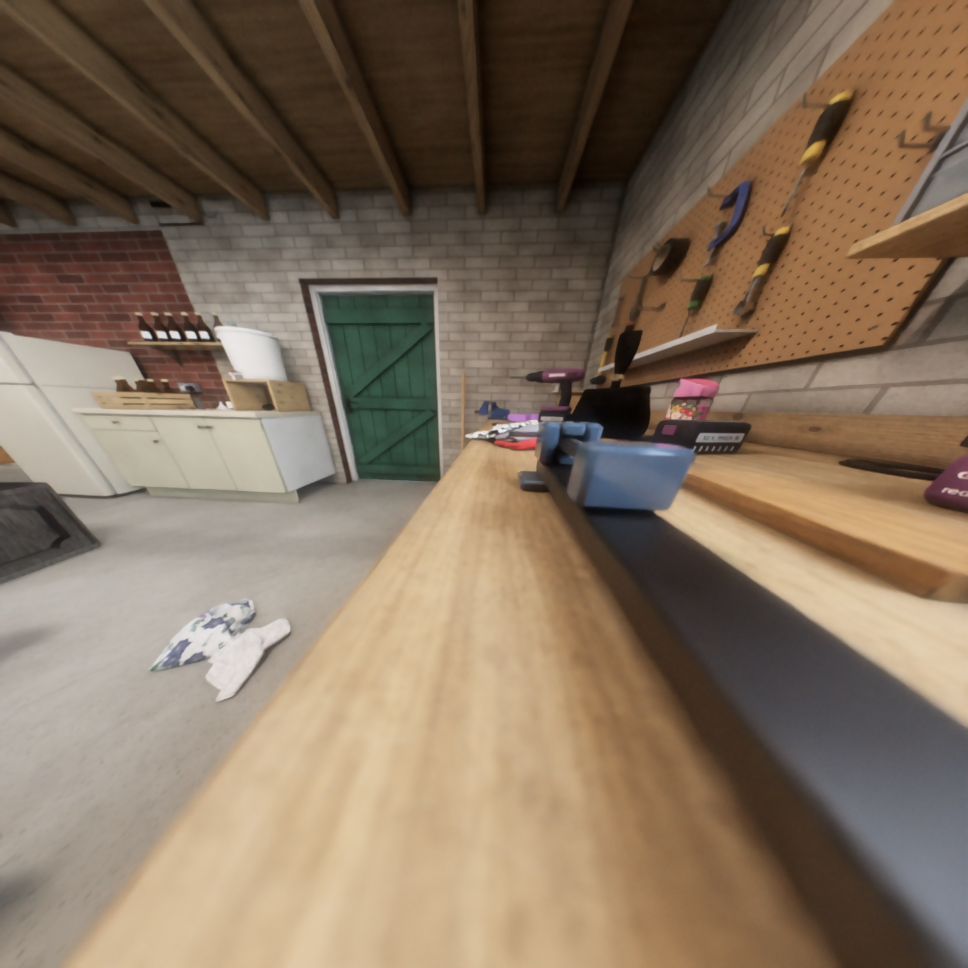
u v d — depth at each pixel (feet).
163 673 2.261
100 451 5.907
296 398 6.105
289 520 5.243
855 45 1.444
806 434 1.515
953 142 0.849
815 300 1.546
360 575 3.610
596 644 0.237
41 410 5.107
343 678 0.203
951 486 0.588
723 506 0.590
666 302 2.964
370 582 0.313
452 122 3.505
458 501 0.584
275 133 3.447
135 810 1.505
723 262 2.222
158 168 4.302
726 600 0.196
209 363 6.339
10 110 3.478
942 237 0.916
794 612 0.185
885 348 1.296
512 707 0.186
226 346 5.103
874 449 1.240
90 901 1.230
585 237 4.726
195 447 5.388
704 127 2.652
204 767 1.688
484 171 4.047
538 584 0.316
